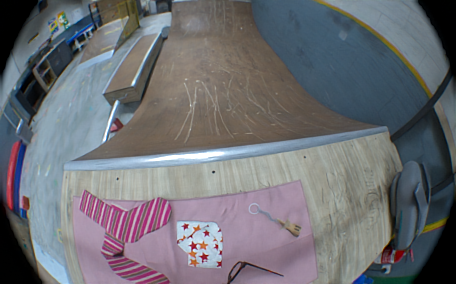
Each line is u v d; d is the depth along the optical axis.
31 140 0.821
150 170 0.350
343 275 0.204
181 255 0.252
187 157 0.374
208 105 1.102
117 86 1.062
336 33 0.819
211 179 0.357
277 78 1.578
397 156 0.463
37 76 0.886
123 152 0.445
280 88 1.441
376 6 0.279
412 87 0.296
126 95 1.131
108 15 2.011
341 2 0.574
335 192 0.356
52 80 1.520
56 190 0.704
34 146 0.806
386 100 0.550
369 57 0.593
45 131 0.990
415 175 0.196
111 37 1.989
